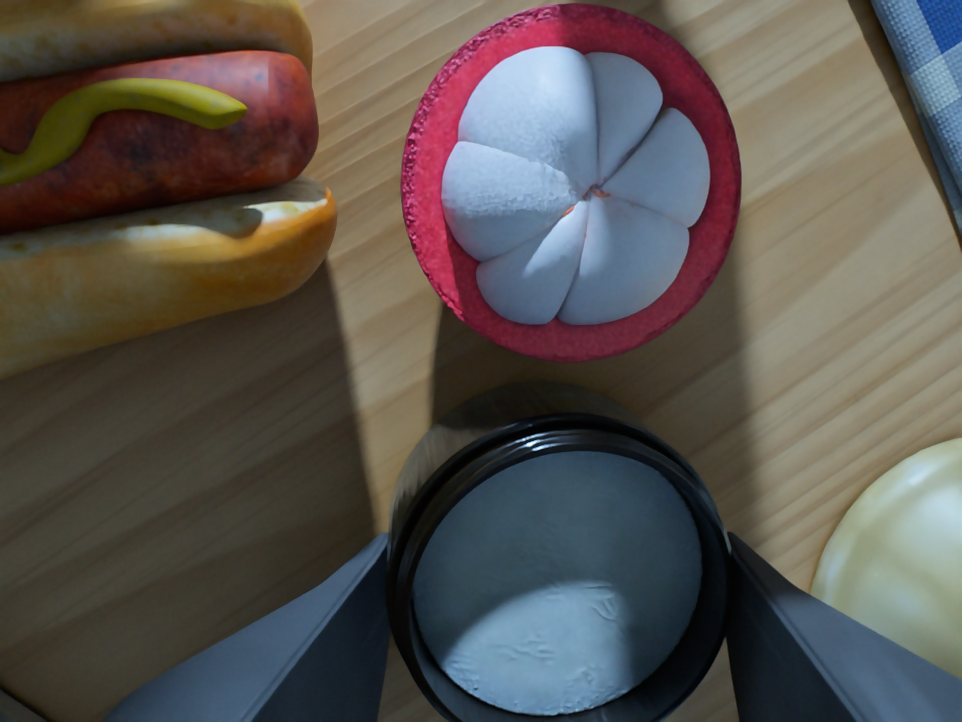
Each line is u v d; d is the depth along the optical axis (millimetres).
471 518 137
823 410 174
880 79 163
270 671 103
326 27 147
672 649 147
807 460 176
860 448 177
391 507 157
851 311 171
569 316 126
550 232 117
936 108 162
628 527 141
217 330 154
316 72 148
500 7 151
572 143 114
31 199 107
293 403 159
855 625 110
